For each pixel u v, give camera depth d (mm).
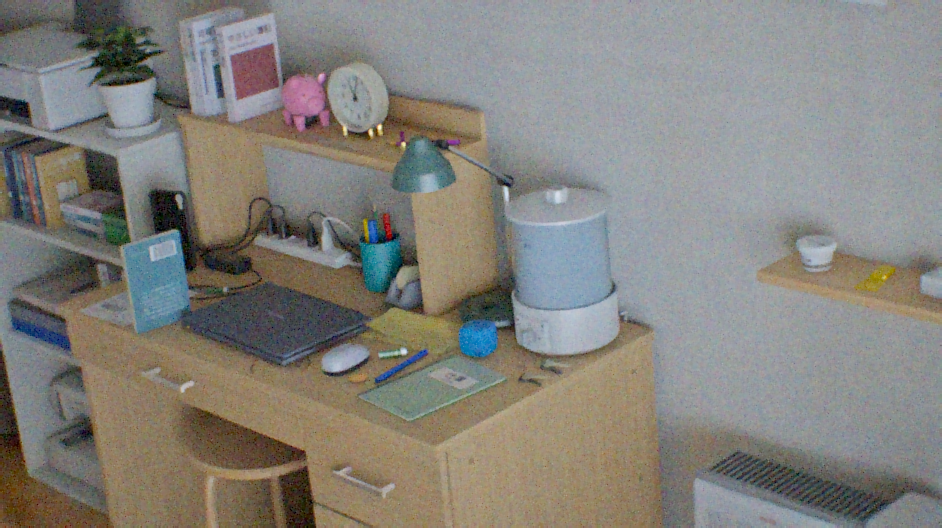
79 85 3902
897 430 2888
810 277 2772
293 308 3370
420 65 3441
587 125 3172
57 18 4336
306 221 3866
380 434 2916
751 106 2895
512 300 3133
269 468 3433
